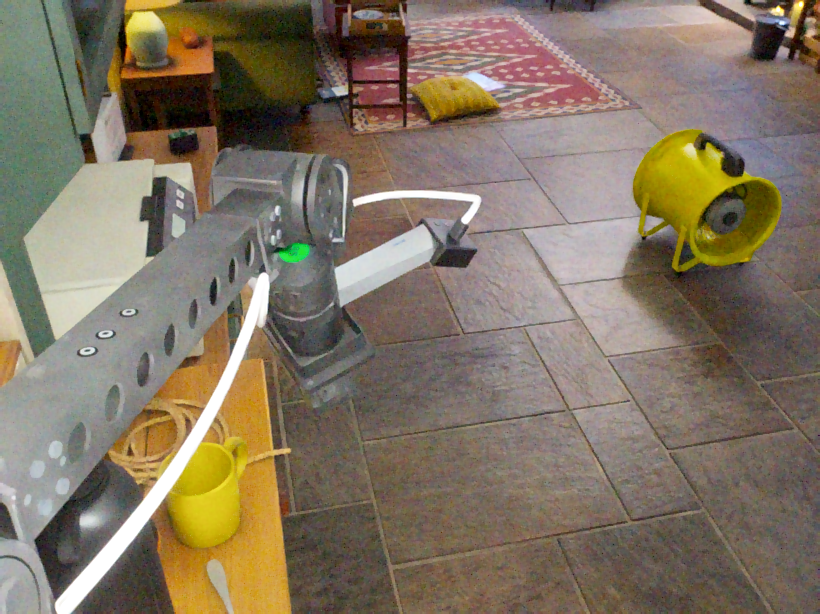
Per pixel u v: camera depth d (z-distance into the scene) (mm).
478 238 3145
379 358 2528
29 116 937
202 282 393
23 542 233
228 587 813
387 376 2457
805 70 4810
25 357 982
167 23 3548
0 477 246
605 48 5116
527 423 2295
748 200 2942
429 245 673
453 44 5131
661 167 2958
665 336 2638
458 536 1966
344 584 1851
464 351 2562
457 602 1816
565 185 3529
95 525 556
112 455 947
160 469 829
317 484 2099
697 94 4461
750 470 2155
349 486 2094
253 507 898
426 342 2598
